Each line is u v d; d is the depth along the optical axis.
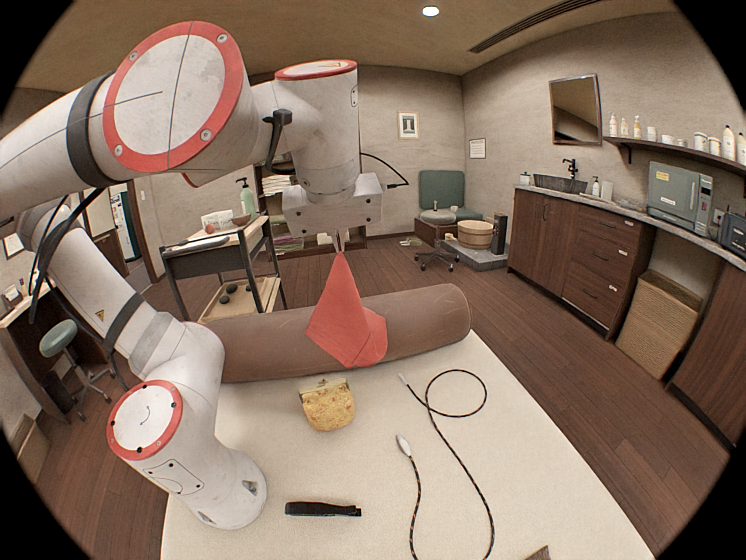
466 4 1.024
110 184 0.084
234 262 0.743
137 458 0.100
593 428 0.629
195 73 0.064
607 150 1.139
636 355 0.841
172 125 0.070
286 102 0.168
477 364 0.486
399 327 0.468
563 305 1.549
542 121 1.705
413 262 2.546
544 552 0.105
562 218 1.396
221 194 2.664
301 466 0.297
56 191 0.055
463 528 0.185
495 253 2.328
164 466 0.120
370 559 0.157
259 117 0.164
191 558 0.095
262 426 0.364
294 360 0.429
